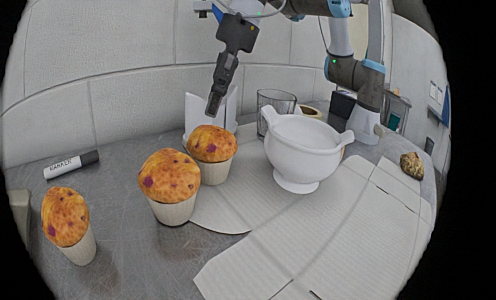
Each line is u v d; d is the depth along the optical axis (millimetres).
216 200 250
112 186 247
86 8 249
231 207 240
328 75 535
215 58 465
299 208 238
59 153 295
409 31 1907
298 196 260
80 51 275
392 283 80
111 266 136
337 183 282
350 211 221
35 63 200
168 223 201
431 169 263
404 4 2172
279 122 317
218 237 198
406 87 2389
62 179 225
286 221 218
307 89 741
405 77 2367
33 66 197
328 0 234
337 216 217
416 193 208
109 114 356
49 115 260
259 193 266
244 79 538
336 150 223
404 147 410
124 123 383
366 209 217
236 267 162
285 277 149
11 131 165
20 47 139
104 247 154
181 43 403
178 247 180
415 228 133
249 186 279
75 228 110
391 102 2832
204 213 227
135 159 318
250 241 193
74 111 302
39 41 191
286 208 239
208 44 442
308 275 146
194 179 194
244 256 175
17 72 154
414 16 2160
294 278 146
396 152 381
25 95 196
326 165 223
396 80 2615
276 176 293
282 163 243
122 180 263
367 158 358
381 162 335
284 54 601
